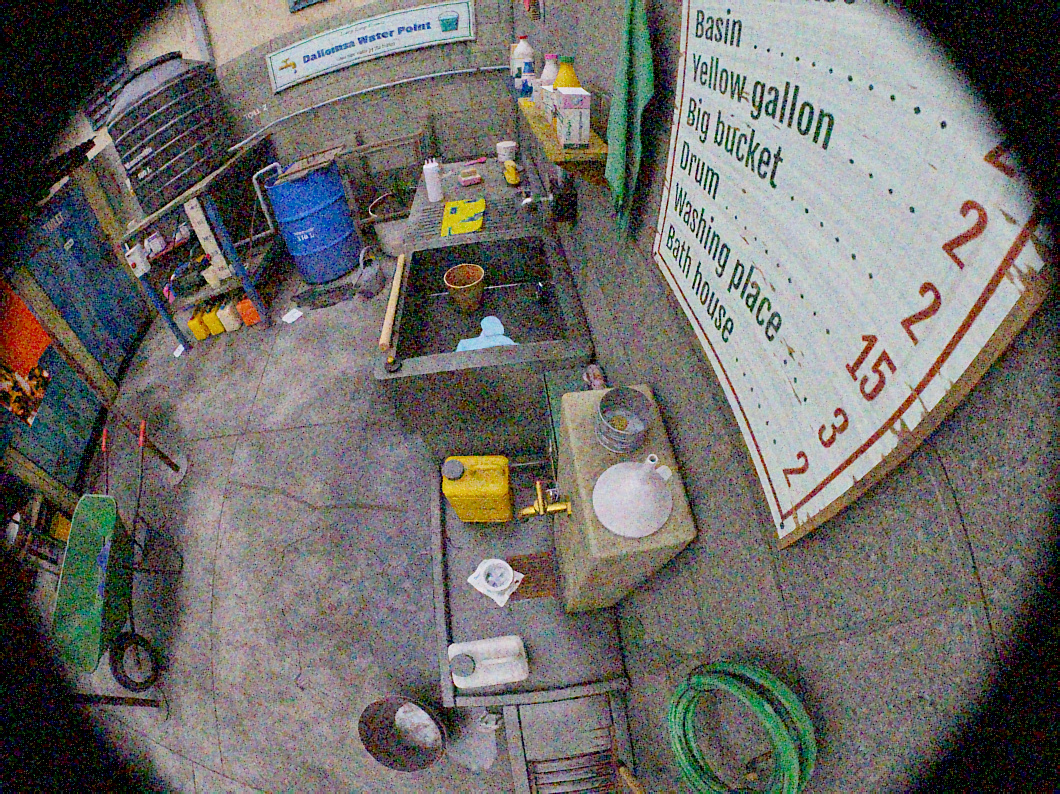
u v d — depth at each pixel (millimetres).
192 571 1354
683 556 589
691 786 305
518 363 1081
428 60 1841
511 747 933
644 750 779
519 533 1293
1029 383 66
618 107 467
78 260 1396
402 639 1290
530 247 1490
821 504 243
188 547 1427
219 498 1609
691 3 216
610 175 574
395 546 1514
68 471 1367
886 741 112
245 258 2231
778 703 235
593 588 739
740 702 357
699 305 427
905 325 147
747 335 337
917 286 130
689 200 392
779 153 218
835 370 221
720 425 448
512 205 1604
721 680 307
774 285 279
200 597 1281
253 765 817
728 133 275
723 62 229
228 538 1486
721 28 202
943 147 75
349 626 1306
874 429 184
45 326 641
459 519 1324
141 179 1150
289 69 1562
